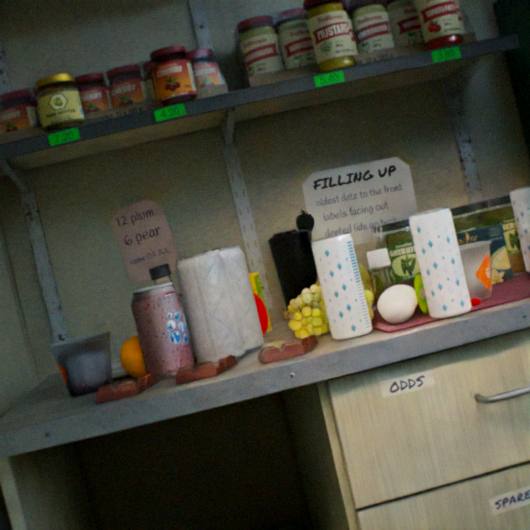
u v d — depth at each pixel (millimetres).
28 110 1520
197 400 1089
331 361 1105
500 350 1149
